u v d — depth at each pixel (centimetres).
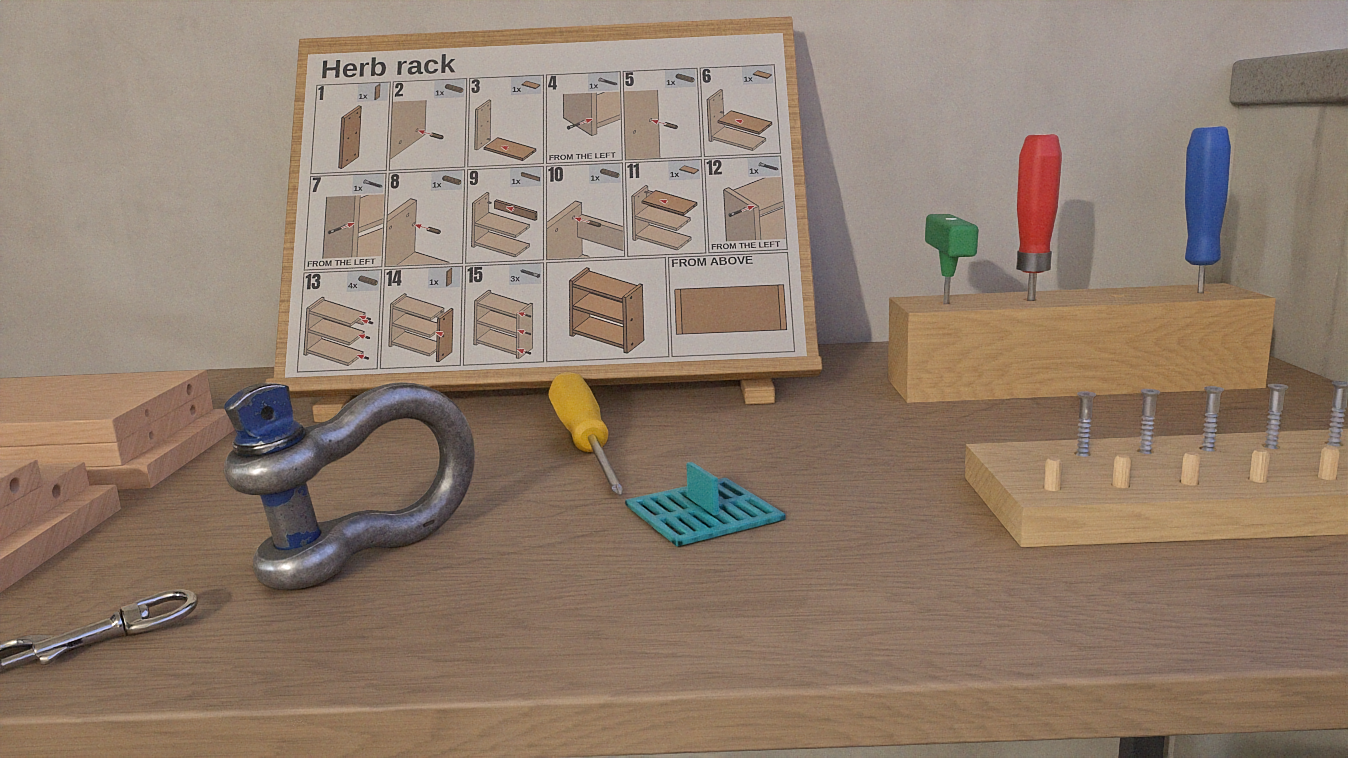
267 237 94.4
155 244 94.6
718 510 54.0
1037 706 38.2
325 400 77.7
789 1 88.8
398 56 85.8
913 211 93.6
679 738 38.6
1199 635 40.7
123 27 89.5
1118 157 92.3
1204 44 89.7
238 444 46.1
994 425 68.8
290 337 79.2
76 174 92.9
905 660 39.8
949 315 73.4
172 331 96.8
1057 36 89.5
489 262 80.5
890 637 41.6
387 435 72.7
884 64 90.2
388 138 83.7
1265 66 84.7
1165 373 74.5
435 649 42.3
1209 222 74.1
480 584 48.1
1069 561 47.8
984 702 38.2
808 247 80.3
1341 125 77.1
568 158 82.9
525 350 78.5
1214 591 44.3
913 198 93.3
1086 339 73.8
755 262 80.0
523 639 42.8
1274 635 40.5
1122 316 73.4
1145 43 89.7
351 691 39.3
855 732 38.5
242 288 95.6
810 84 90.7
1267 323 73.5
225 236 94.3
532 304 79.5
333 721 38.4
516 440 70.2
